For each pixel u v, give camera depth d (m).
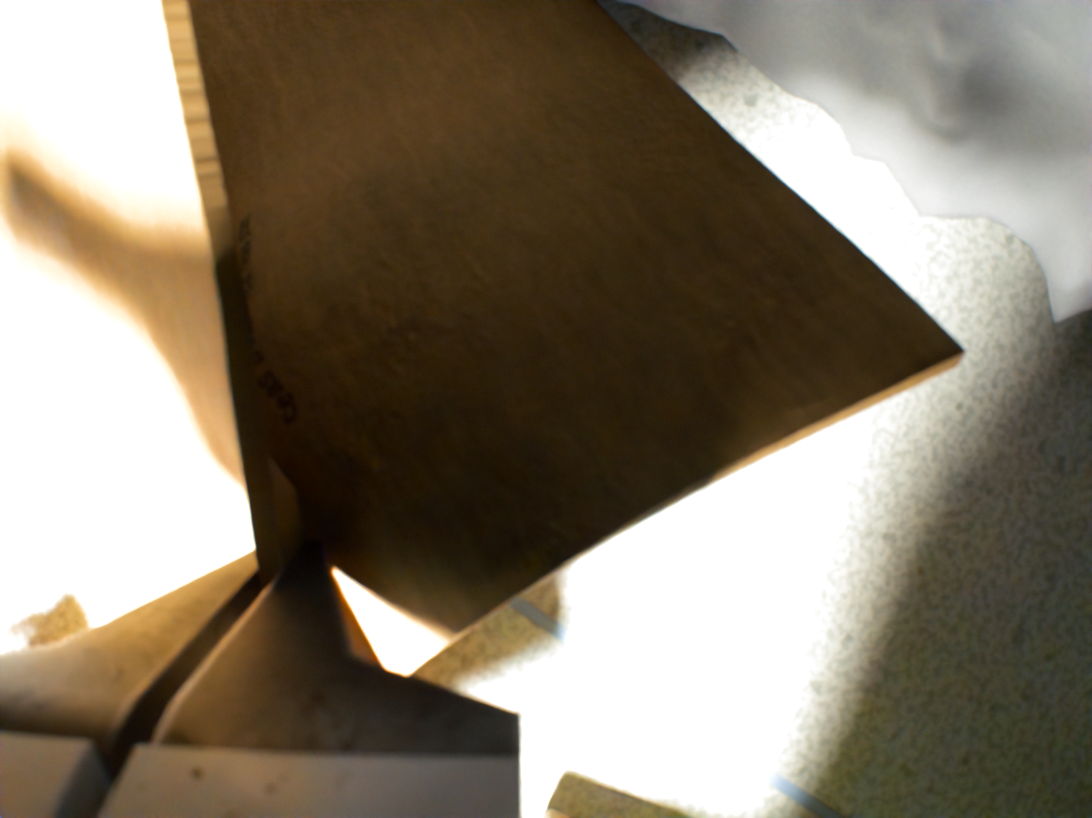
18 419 0.159
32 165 0.120
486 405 0.118
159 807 0.063
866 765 0.187
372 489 0.121
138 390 0.131
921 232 0.203
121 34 0.096
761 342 0.120
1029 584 0.192
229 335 0.103
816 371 0.116
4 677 0.080
